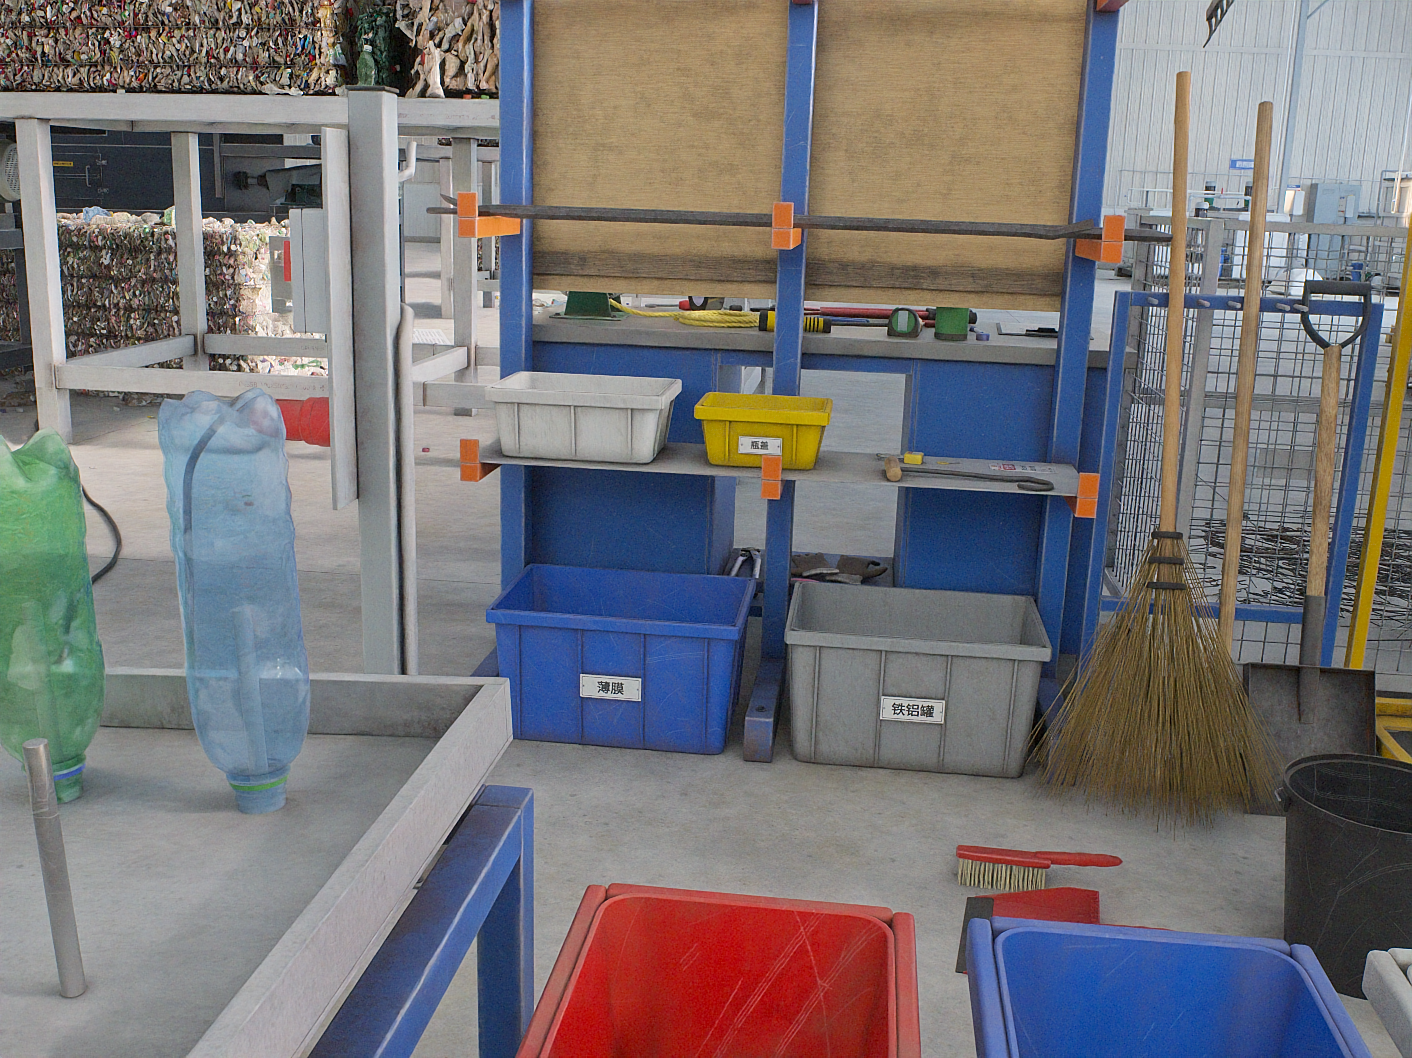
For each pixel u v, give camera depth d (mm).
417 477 5459
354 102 2028
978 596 3042
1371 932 1987
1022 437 3097
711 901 762
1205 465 6296
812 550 4538
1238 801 2708
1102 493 2806
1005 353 3038
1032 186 2942
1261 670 2713
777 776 2762
